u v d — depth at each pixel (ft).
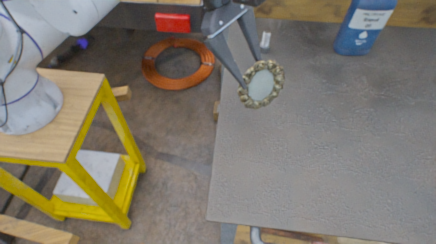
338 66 2.565
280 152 2.058
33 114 2.579
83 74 3.101
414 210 1.809
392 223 1.763
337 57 2.634
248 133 2.155
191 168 5.042
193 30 4.152
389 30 2.856
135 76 6.366
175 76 6.358
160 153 5.222
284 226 1.756
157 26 4.063
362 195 1.866
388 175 1.947
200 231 4.418
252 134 2.150
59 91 2.858
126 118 5.694
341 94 2.372
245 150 2.070
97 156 4.282
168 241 4.336
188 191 4.798
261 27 2.901
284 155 2.043
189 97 5.999
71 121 2.735
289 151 2.062
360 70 2.534
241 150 2.070
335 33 2.837
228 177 1.948
